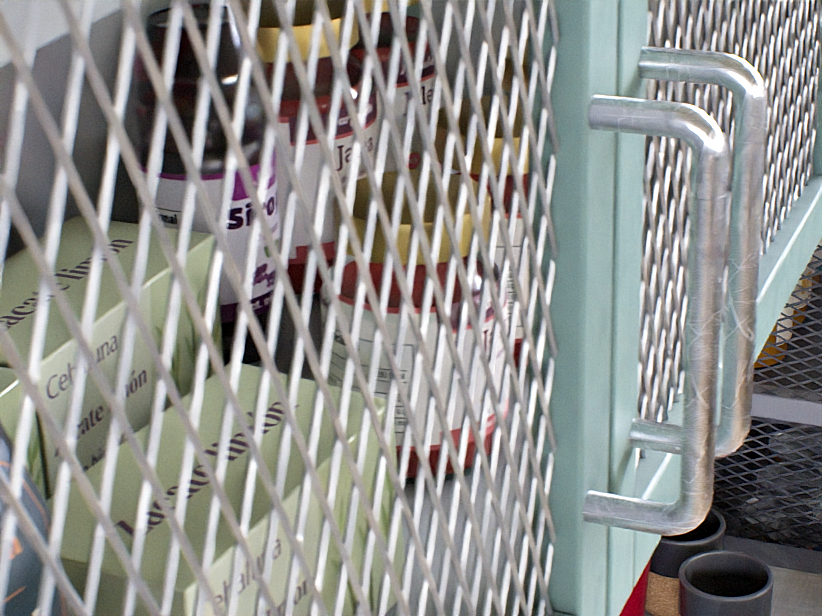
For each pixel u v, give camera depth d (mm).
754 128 561
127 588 328
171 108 316
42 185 802
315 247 381
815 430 2449
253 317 357
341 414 409
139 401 701
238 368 356
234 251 769
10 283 698
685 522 562
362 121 397
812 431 2451
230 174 343
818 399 1790
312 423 396
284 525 385
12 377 624
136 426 701
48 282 289
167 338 329
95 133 837
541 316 544
